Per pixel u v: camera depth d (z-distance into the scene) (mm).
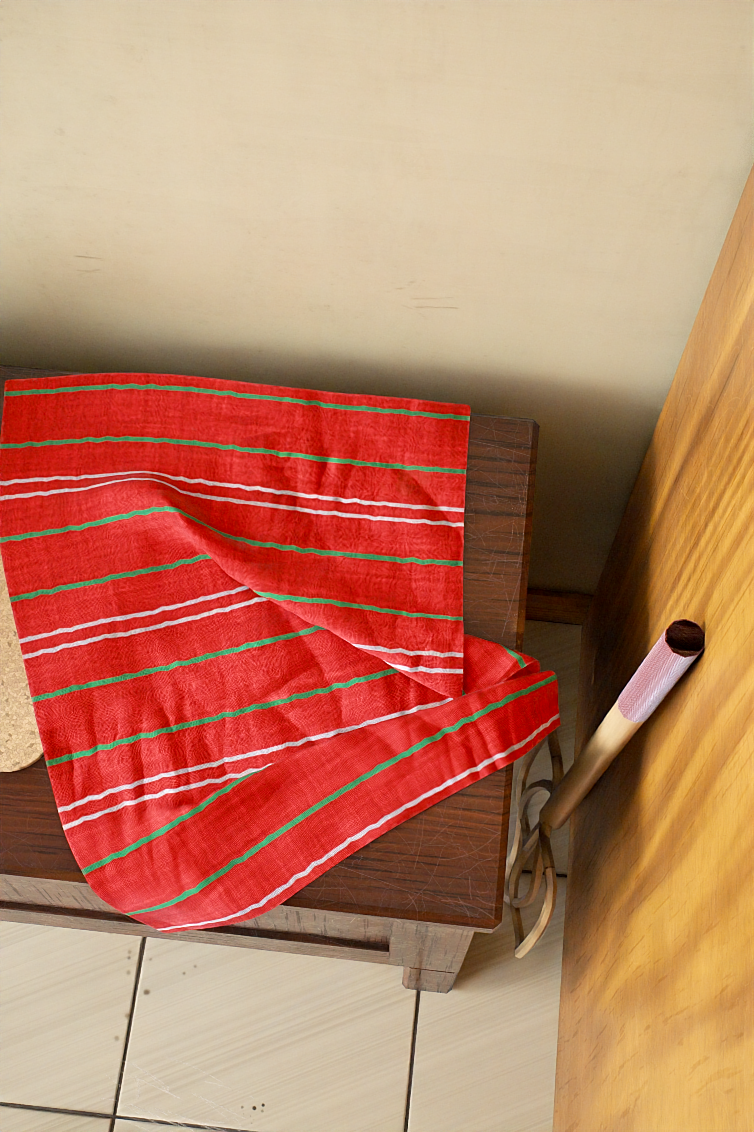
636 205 954
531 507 1081
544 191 951
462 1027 1383
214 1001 1390
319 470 1088
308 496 1079
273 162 955
